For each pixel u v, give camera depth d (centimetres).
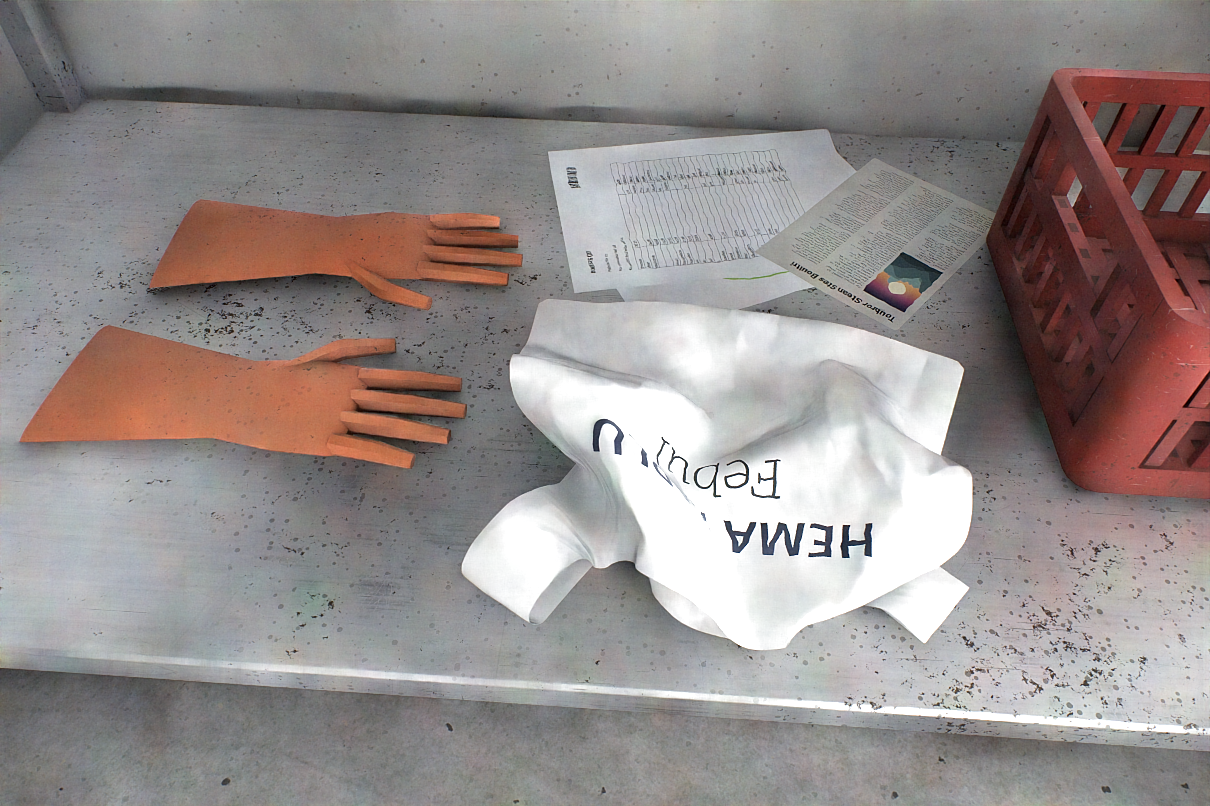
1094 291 62.5
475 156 92.6
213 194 87.7
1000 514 63.9
